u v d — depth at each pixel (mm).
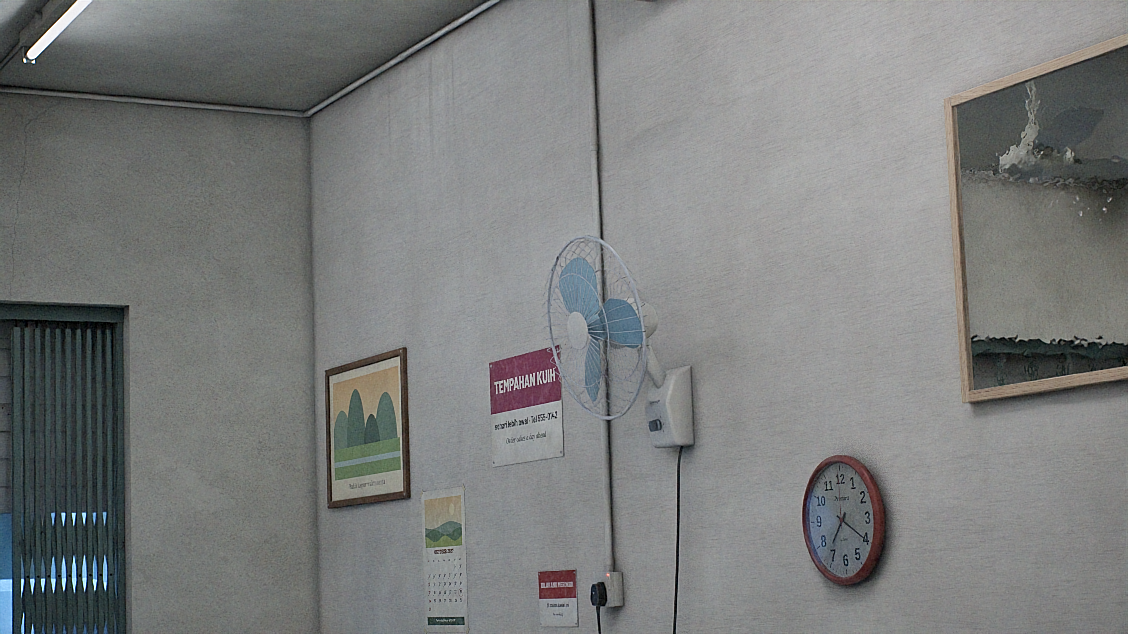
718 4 4682
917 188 4014
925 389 3973
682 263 4789
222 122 6818
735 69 4611
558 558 5288
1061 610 3613
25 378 6467
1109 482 3517
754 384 4505
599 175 5156
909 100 4044
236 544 6651
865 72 4176
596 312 4692
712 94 4694
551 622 5306
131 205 6626
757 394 4493
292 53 6203
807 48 4362
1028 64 3734
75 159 6554
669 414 4693
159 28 5877
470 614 5741
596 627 5100
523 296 5509
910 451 4009
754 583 4481
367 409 6424
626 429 4998
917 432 3991
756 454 4489
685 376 4725
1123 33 3518
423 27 5971
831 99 4279
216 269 6740
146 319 6601
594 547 5121
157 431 6571
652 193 4921
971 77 3877
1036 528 3678
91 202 6561
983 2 3852
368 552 6404
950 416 3903
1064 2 3653
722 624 4590
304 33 5988
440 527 5933
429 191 6075
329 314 6755
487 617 5645
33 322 6636
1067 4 3645
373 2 5700
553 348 4775
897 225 4067
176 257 6678
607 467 5048
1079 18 3617
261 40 6045
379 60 6322
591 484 5145
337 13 5794
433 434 5997
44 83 6445
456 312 5882
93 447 6719
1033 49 3723
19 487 6405
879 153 4127
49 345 6519
